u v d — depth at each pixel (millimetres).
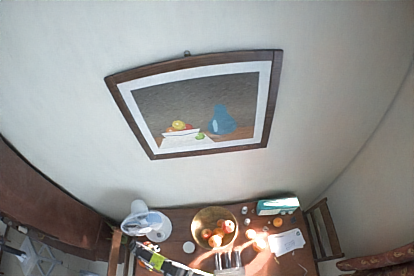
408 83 358
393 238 422
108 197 1063
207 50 379
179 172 799
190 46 369
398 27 237
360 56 353
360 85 435
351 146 719
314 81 441
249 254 870
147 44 355
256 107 508
